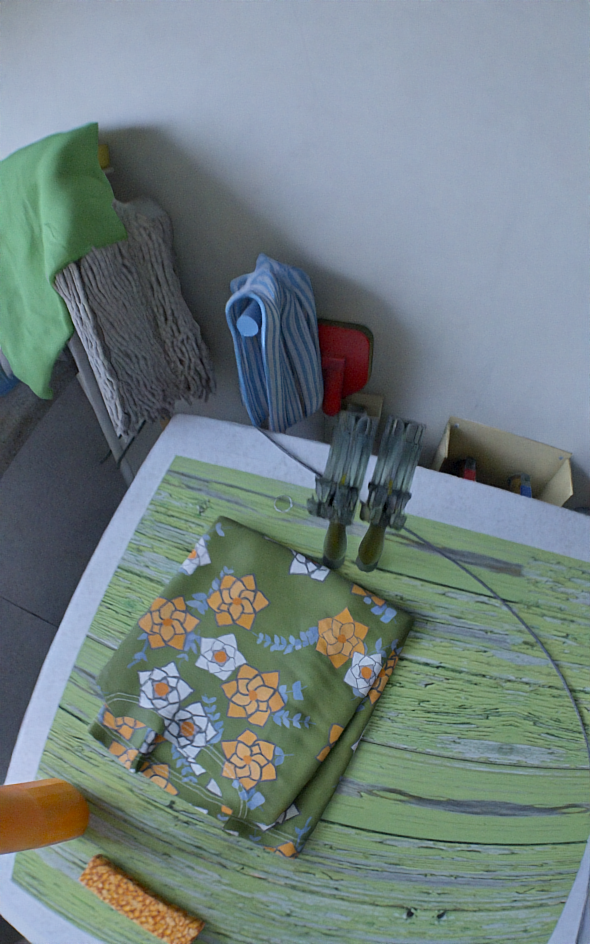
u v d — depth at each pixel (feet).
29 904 0.586
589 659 1.075
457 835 0.827
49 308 1.189
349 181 1.011
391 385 1.746
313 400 1.624
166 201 1.190
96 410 1.997
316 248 1.270
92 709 1.011
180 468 1.466
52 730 0.959
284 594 1.192
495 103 0.629
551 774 0.893
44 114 0.782
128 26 0.488
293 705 1.004
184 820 0.857
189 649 1.101
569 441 1.632
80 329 1.163
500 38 0.422
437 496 1.413
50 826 0.624
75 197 0.844
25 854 0.700
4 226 0.966
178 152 0.996
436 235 1.093
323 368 1.655
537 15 0.291
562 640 1.118
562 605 1.180
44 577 2.462
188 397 1.643
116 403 1.403
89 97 0.752
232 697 1.036
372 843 0.832
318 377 1.558
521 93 0.565
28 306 1.188
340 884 0.763
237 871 0.781
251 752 0.954
